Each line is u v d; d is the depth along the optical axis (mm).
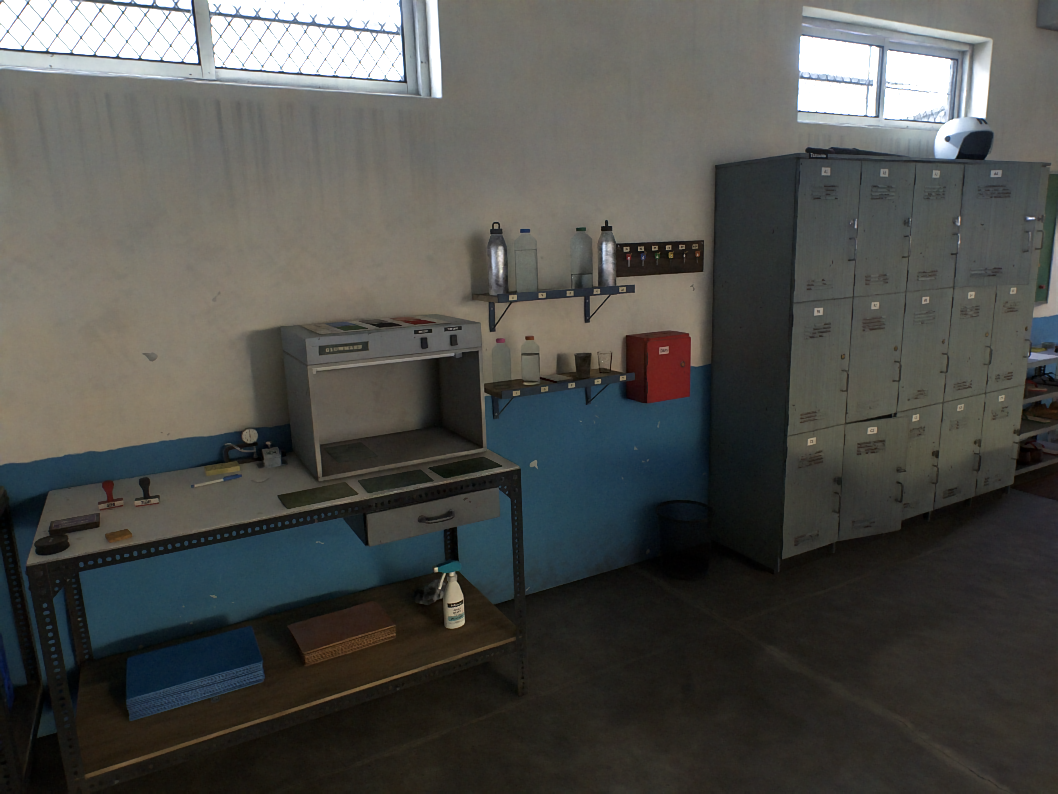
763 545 3243
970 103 4140
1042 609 2865
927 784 1985
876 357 3239
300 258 2426
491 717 2321
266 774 2101
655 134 3027
